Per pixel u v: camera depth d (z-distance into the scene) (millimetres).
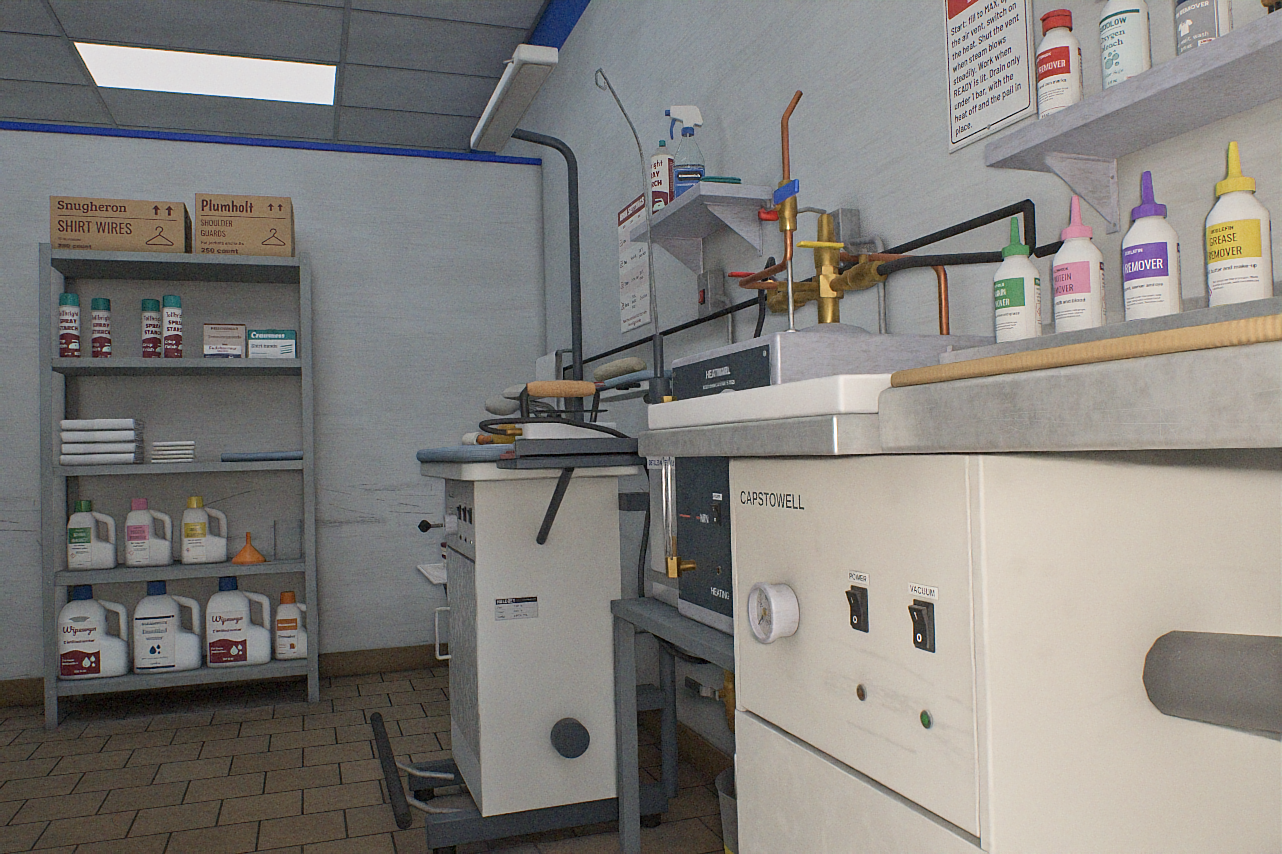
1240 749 733
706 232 2552
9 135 3662
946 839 698
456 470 2089
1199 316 896
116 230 3446
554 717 2212
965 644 678
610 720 2256
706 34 2570
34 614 3638
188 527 3587
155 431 3800
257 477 3920
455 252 4218
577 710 2230
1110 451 699
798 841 912
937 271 1589
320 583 3987
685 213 2341
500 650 2176
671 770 2240
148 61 4638
